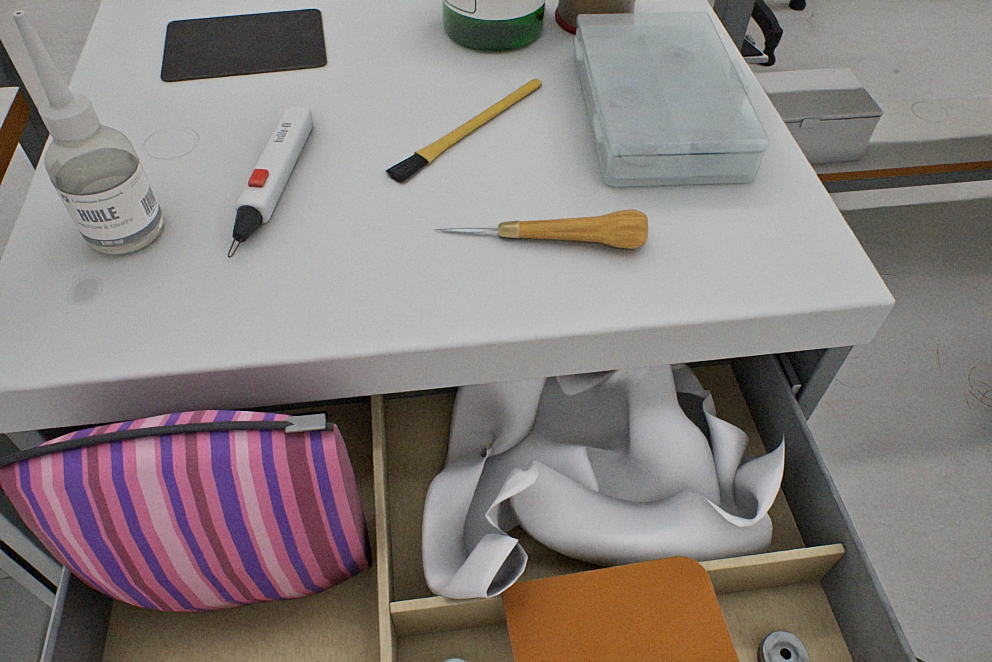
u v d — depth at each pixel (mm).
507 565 421
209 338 401
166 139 509
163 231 452
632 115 523
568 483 453
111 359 391
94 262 435
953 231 1699
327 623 445
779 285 433
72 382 383
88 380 384
